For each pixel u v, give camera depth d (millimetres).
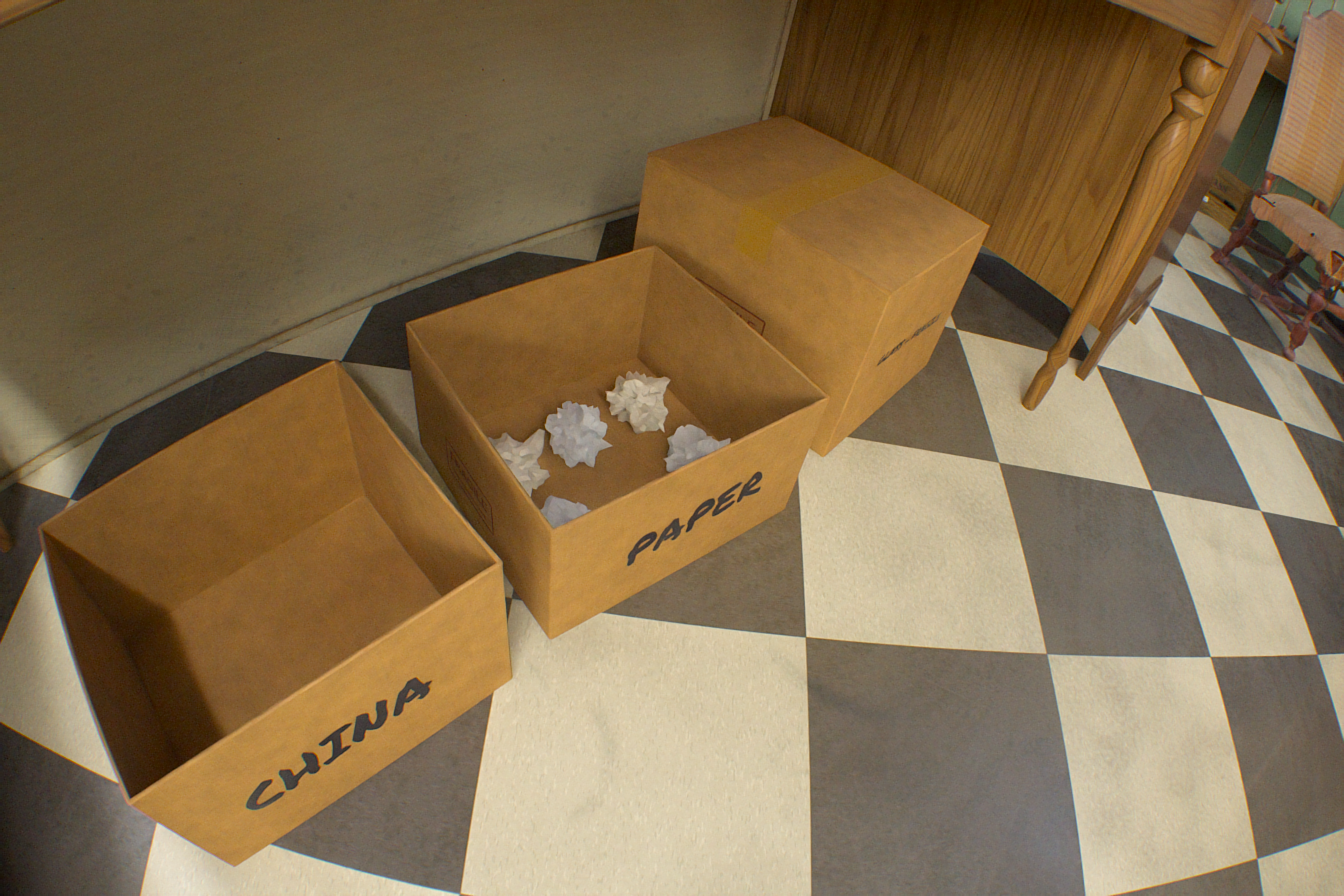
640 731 659
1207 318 1528
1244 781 690
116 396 733
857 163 968
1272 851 620
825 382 872
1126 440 1098
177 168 631
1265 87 1992
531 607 708
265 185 738
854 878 588
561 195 1112
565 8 867
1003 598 835
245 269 790
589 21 909
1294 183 1566
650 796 617
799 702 706
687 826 603
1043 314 1310
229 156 675
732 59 1149
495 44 837
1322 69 1334
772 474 775
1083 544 919
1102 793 671
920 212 900
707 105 1191
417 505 617
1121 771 692
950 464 974
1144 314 1433
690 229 893
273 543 695
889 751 683
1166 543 952
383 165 848
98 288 633
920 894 582
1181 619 858
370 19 689
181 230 684
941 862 606
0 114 409
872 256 792
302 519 711
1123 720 738
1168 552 941
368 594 691
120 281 653
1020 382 1139
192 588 629
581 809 597
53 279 574
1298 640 865
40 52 408
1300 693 795
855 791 649
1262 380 1395
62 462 695
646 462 876
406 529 690
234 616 635
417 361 717
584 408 831
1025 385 1136
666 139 1184
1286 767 707
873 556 846
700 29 1053
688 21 1025
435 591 710
